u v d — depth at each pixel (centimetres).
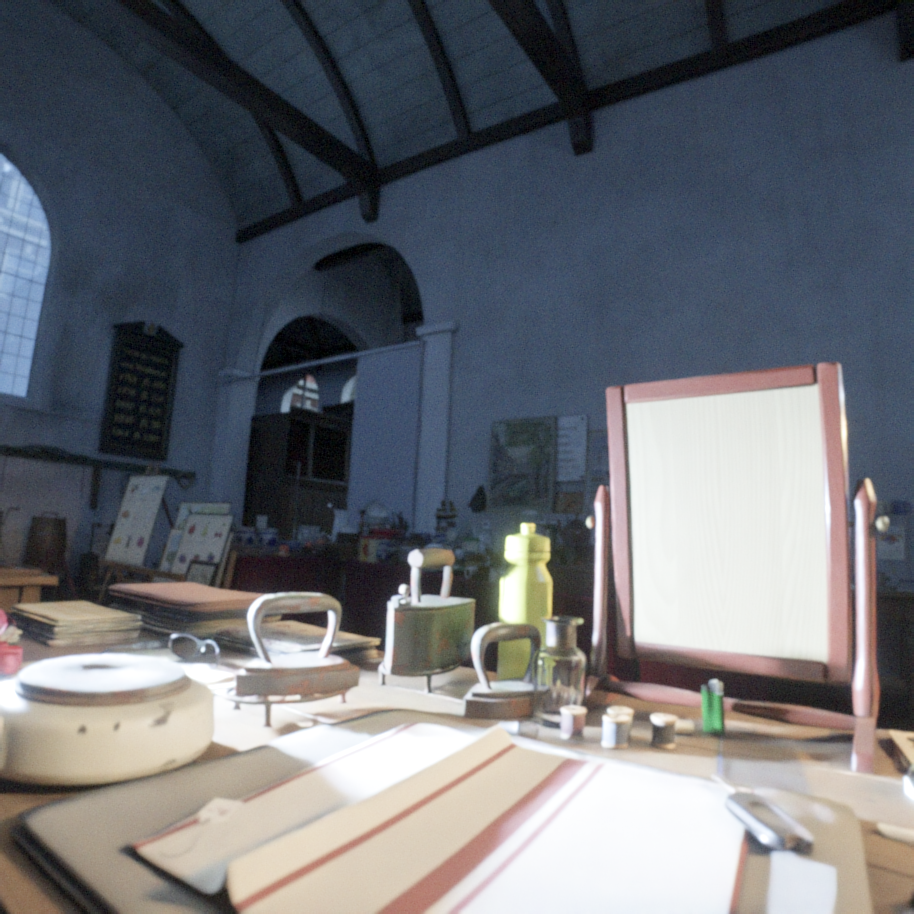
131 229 692.6
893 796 47.4
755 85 445.9
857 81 402.4
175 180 742.8
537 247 546.1
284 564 466.0
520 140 573.8
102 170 659.9
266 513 778.2
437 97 604.0
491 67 561.8
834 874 33.1
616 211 504.7
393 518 543.7
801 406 65.3
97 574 624.5
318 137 592.2
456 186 612.7
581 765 51.2
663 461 75.8
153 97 713.2
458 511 556.4
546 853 35.6
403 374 606.0
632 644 78.2
